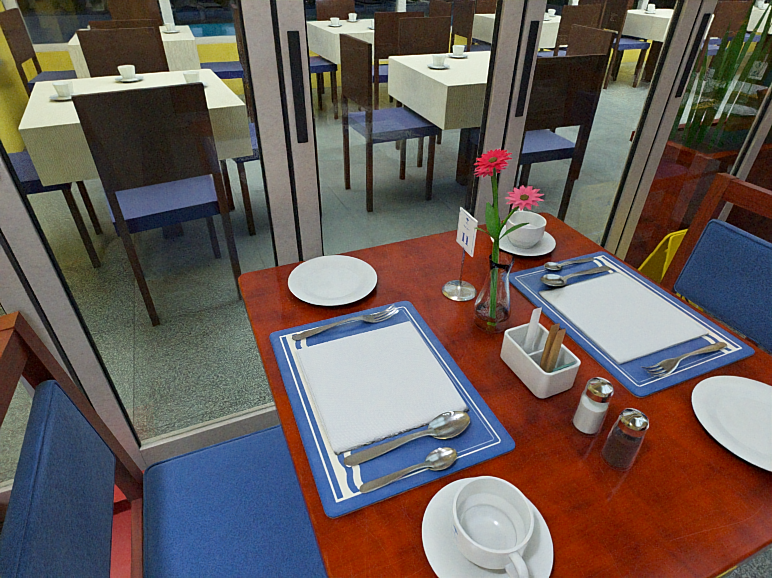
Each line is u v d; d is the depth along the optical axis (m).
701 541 0.547
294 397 0.709
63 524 0.594
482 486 0.543
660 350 0.802
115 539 1.274
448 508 0.561
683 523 0.564
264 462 0.924
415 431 0.661
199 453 0.945
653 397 0.724
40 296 1.012
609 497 0.590
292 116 1.015
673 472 0.619
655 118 1.445
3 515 1.289
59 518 0.589
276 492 0.880
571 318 0.861
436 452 0.628
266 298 0.916
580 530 0.556
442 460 0.622
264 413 1.472
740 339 0.836
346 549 0.535
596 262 1.029
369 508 0.574
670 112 1.456
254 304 0.900
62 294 1.028
